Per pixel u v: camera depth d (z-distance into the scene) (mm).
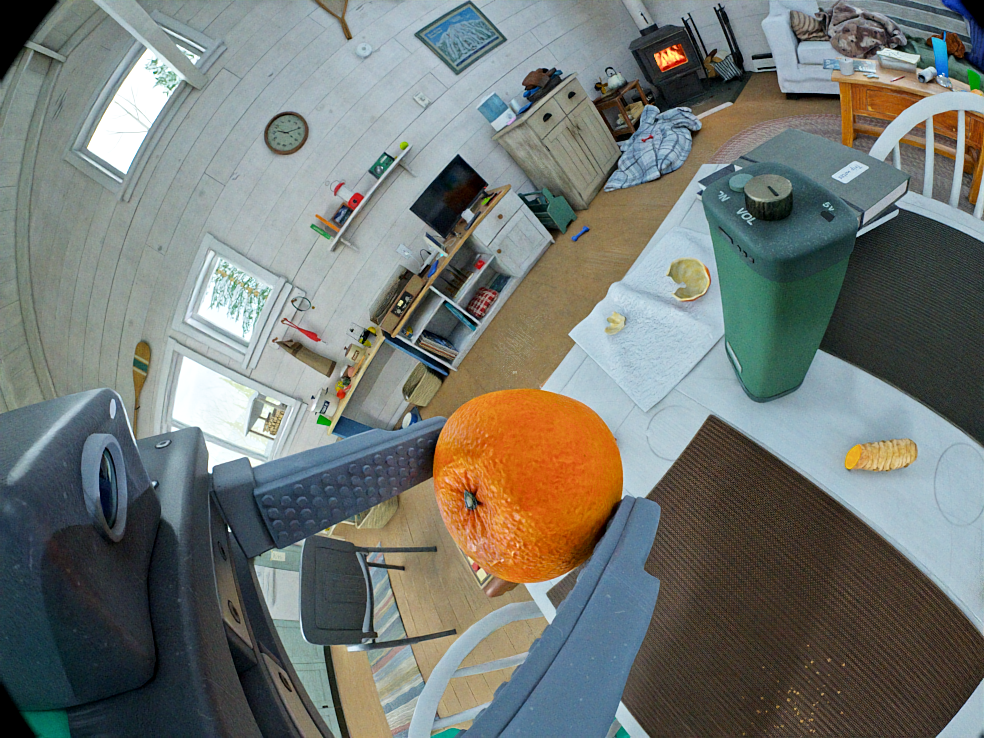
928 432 78
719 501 210
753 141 1015
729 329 207
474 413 73
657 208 1401
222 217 1068
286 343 1608
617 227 1579
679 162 1393
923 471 74
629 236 1473
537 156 1623
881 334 132
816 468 156
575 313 1519
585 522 56
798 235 83
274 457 1936
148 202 687
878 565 80
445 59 1188
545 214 1849
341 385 1963
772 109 945
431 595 1313
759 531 172
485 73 1368
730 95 1244
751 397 219
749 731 76
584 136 1569
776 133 897
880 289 136
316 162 1239
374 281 1845
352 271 1727
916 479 78
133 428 1072
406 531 1716
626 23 1379
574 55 1487
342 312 1824
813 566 124
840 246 68
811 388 182
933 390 79
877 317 137
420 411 2256
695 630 166
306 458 63
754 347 161
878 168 99
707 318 289
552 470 57
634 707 152
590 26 1335
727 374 253
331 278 1671
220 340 1386
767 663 107
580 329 429
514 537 56
